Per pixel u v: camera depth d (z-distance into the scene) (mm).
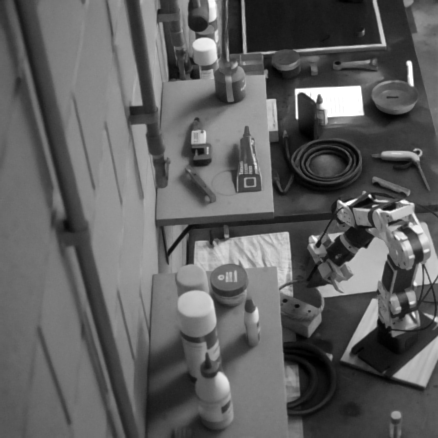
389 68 3587
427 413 2533
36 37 1110
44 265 1210
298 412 2534
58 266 1269
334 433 2507
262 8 3861
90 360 1428
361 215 2537
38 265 1164
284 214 3097
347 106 3447
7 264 1031
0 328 984
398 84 3466
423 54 5114
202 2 2891
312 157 3260
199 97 2596
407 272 2499
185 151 2450
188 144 2468
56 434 1178
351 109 3435
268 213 2292
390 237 2403
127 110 1981
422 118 3385
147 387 1967
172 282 2153
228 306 2098
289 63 3547
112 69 1828
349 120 3396
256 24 3787
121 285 1751
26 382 1063
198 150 2435
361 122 3385
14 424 1000
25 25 1098
